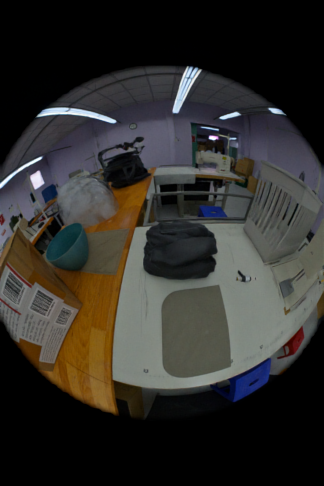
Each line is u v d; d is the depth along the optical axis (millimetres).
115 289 287
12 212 1174
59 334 137
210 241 266
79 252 282
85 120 1527
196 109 1731
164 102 1567
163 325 213
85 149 2754
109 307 249
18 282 64
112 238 436
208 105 1449
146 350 171
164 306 245
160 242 292
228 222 476
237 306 216
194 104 1546
